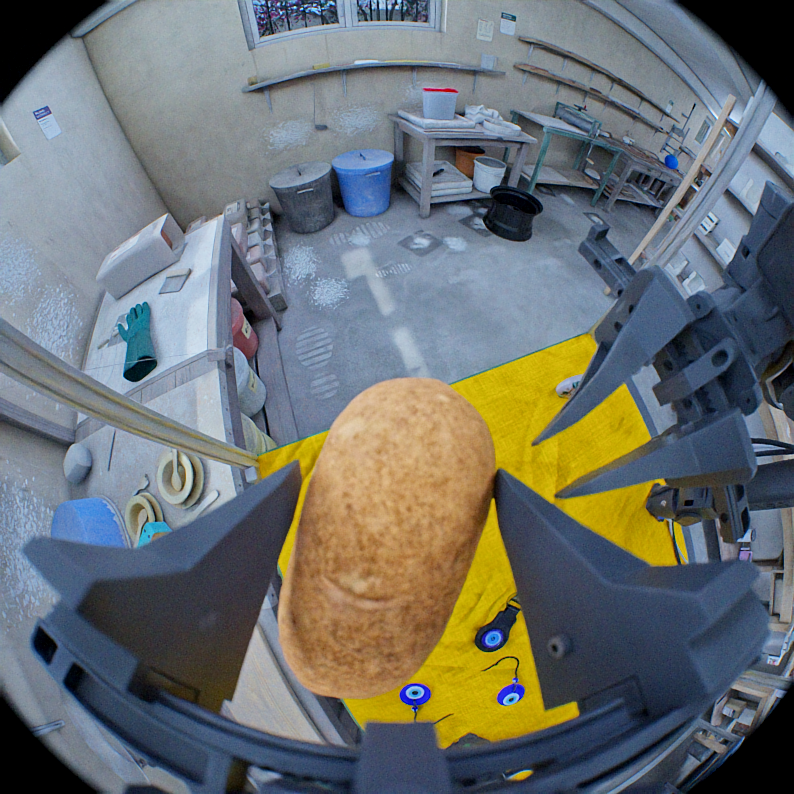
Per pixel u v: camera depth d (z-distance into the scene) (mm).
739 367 53
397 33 766
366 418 88
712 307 57
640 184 2187
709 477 63
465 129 1250
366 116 1421
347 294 1632
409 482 76
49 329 468
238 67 717
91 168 518
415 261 1728
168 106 719
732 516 53
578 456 367
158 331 645
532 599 59
